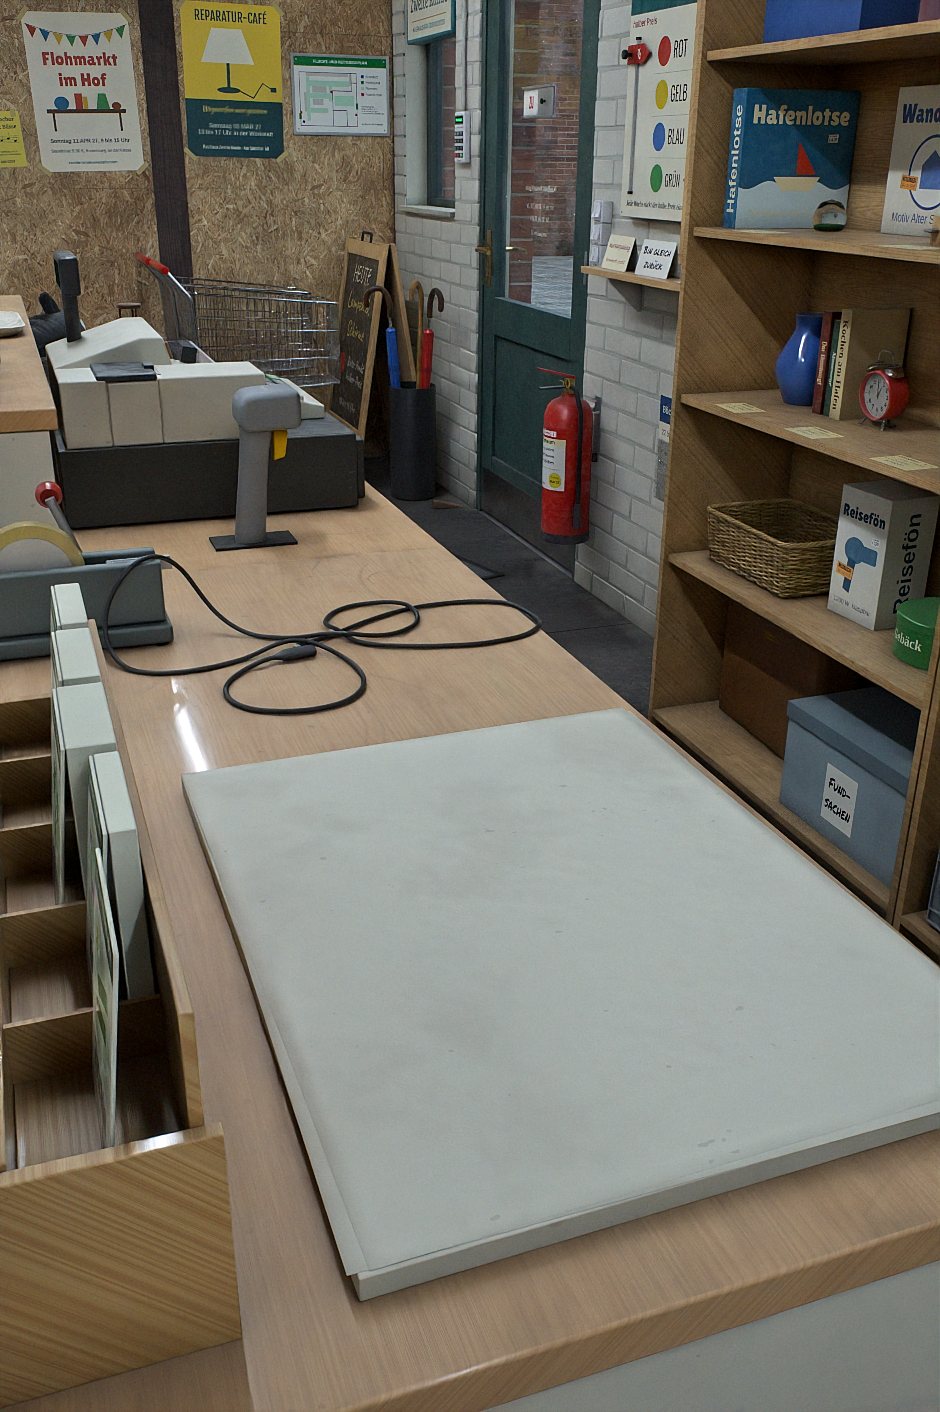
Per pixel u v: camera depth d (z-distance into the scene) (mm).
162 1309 497
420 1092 636
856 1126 617
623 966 737
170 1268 491
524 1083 643
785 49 2334
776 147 2614
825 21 2342
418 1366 508
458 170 4964
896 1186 600
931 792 2226
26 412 1283
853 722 2535
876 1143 622
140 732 1062
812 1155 608
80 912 624
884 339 2557
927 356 2544
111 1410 489
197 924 798
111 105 5238
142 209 5432
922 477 2133
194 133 5386
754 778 2831
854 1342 612
